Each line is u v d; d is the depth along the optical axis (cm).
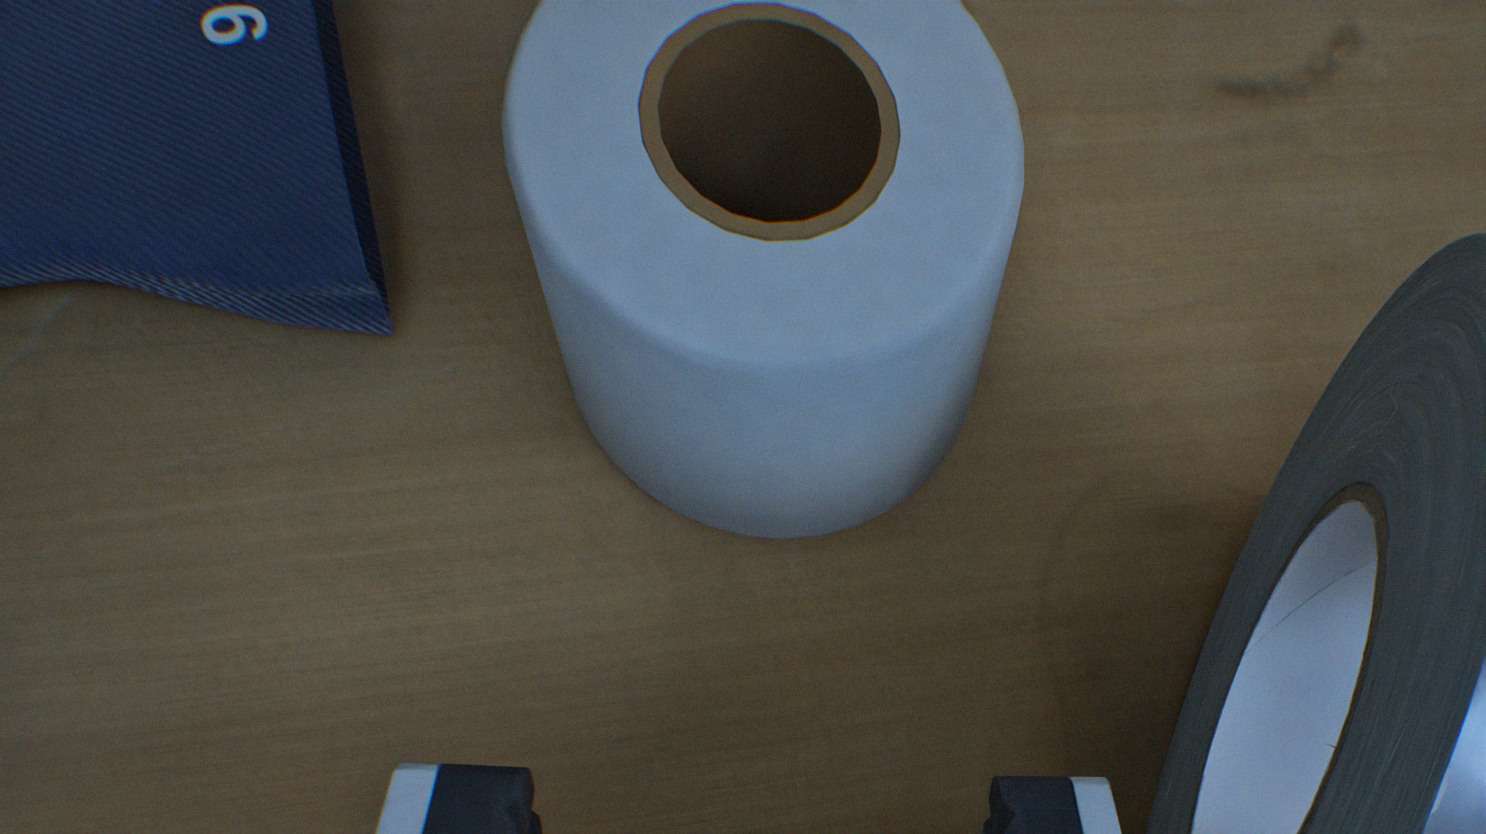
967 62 23.1
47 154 24.5
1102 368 29.6
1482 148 32.8
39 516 25.1
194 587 25.3
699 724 26.3
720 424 22.9
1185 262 30.6
